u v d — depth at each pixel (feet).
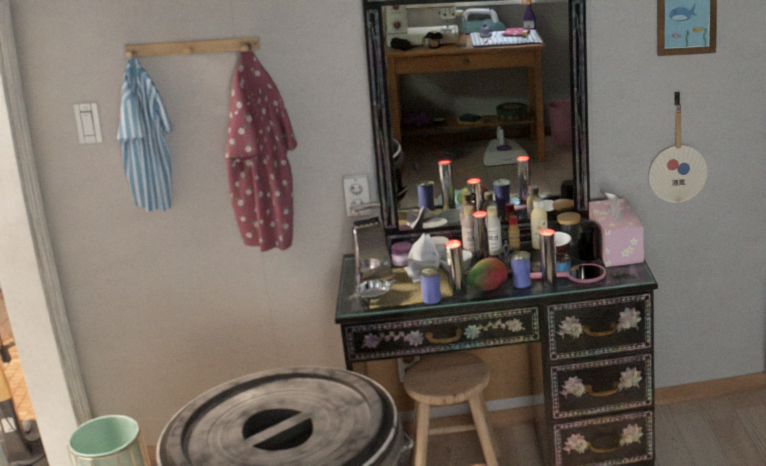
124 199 9.006
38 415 8.818
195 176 9.175
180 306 9.442
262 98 9.025
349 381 7.274
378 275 9.119
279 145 9.179
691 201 10.892
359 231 8.940
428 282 8.751
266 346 9.832
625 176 10.573
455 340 8.816
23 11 8.278
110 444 8.729
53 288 8.734
